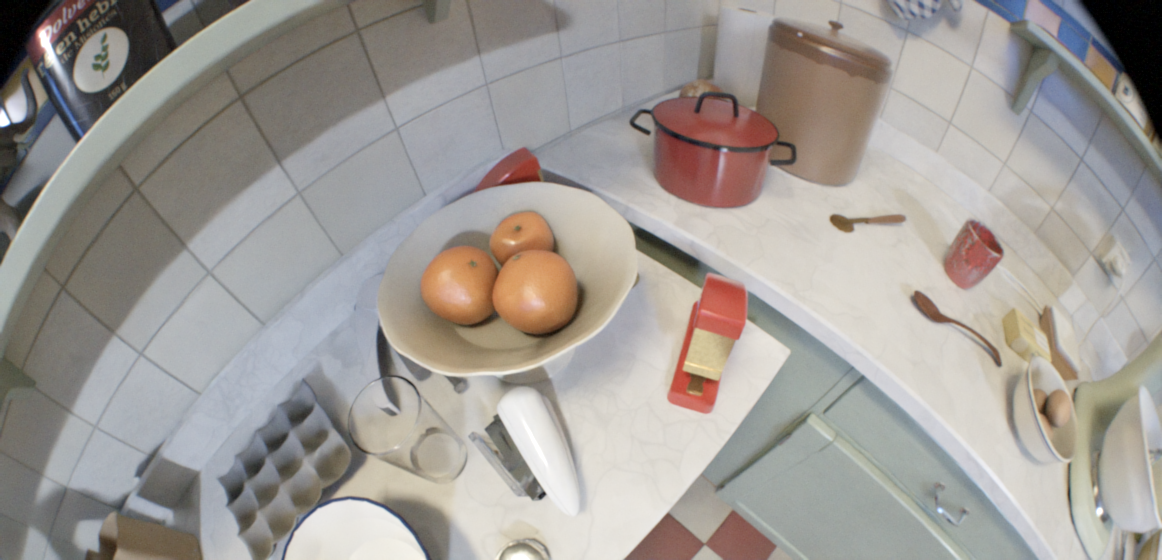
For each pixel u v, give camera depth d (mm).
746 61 537
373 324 445
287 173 328
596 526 335
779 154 485
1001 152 312
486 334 346
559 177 546
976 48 208
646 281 464
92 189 96
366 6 246
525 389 343
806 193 475
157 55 67
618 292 295
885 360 333
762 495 811
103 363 229
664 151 436
